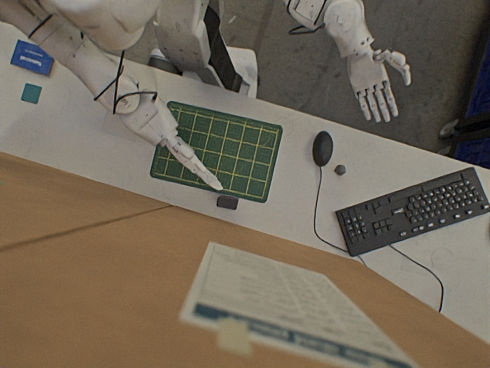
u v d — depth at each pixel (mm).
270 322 239
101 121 810
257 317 241
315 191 806
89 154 806
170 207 732
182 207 802
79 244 283
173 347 167
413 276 799
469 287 799
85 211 421
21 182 484
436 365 257
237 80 1213
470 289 799
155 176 802
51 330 150
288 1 611
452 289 798
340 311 321
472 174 791
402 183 808
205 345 179
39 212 347
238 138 807
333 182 807
